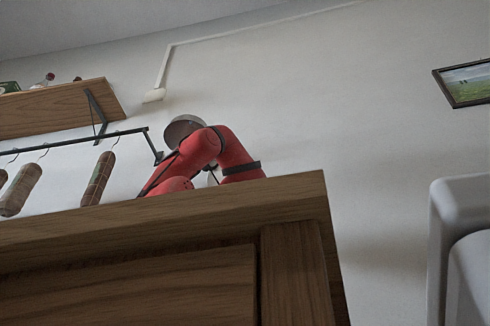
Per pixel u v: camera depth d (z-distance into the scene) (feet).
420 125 4.415
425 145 4.189
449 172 3.876
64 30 8.068
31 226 1.596
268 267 1.331
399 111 4.656
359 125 4.639
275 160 4.537
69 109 5.816
